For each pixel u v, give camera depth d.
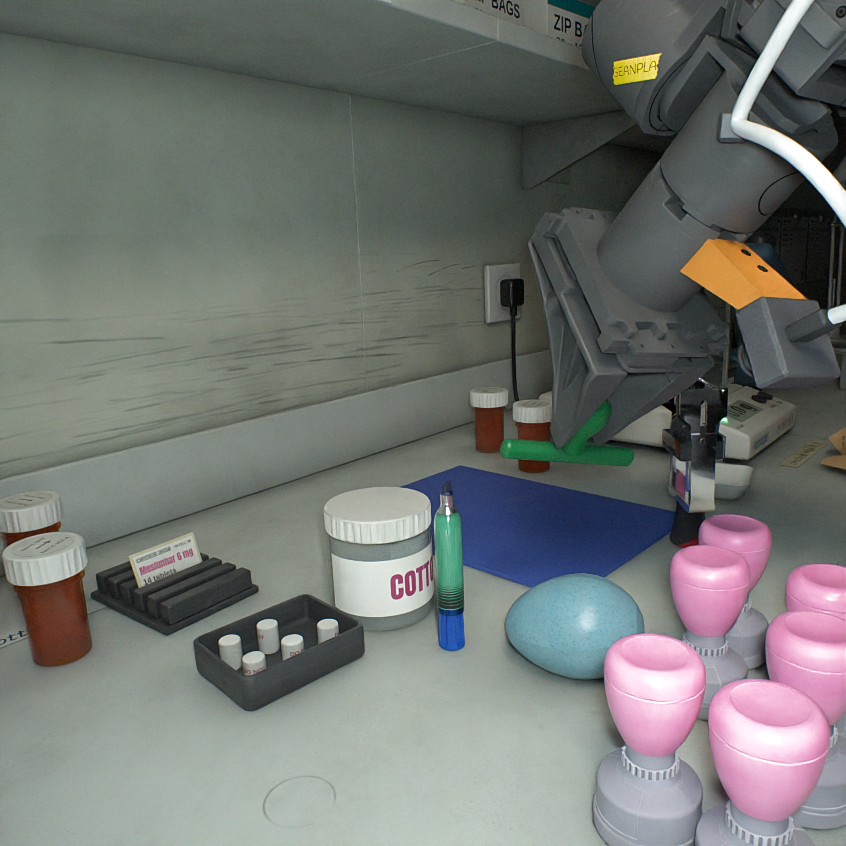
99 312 0.631
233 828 0.315
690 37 0.306
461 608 0.447
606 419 0.422
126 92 0.624
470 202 1.006
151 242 0.660
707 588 0.359
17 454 0.593
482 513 0.674
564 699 0.398
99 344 0.635
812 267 2.448
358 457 0.882
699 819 0.293
